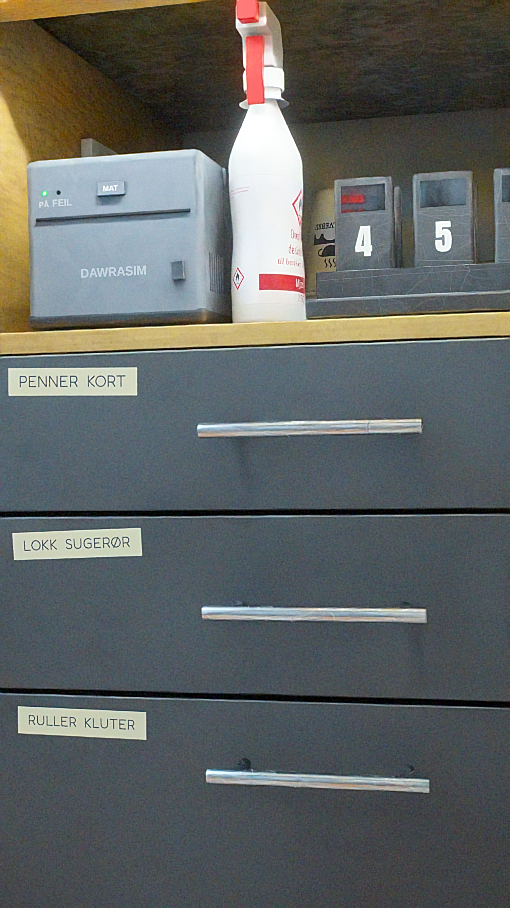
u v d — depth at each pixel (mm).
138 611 1016
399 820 972
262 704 994
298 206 1058
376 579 970
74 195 1055
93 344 1041
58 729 1034
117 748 1023
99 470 1020
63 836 1037
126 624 1018
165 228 1038
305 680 986
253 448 990
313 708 985
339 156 1621
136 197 1043
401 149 1602
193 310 1034
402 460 963
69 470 1026
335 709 981
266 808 996
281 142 1040
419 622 922
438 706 963
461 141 1584
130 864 1024
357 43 1298
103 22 1211
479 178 1581
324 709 983
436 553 959
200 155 1033
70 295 1059
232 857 1004
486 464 948
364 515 971
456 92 1503
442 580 959
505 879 954
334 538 977
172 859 1015
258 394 988
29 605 1038
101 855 1029
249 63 1038
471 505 952
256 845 999
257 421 949
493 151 1576
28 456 1034
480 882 959
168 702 1012
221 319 1079
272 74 1054
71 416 1024
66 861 1037
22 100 1164
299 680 987
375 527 969
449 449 954
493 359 945
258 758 996
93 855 1031
